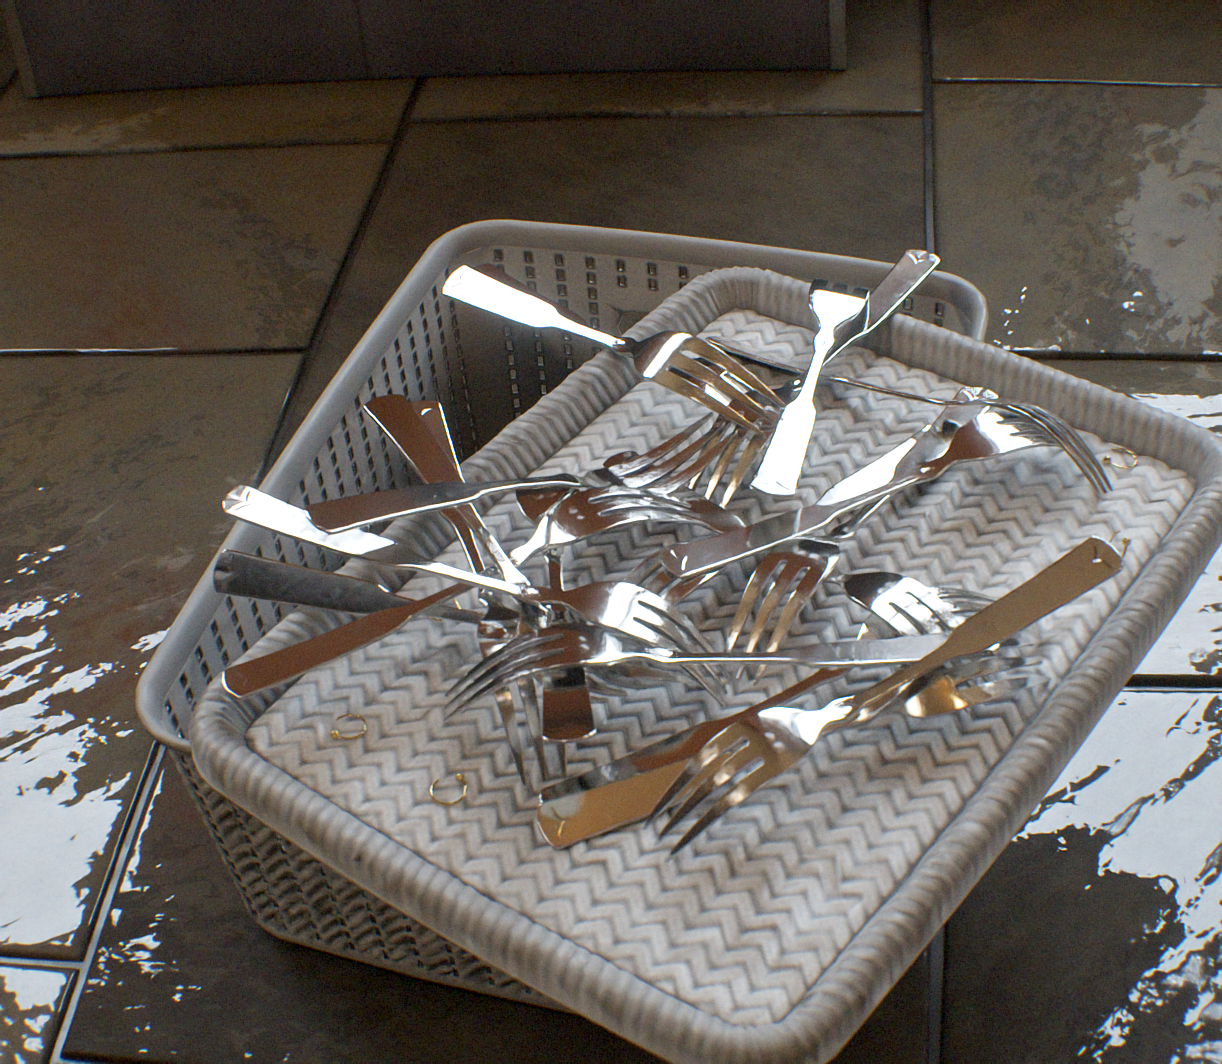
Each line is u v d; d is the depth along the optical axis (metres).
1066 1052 0.765
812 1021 0.601
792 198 1.261
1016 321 1.138
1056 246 1.196
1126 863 0.836
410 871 0.657
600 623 0.701
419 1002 0.812
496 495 0.821
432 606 0.736
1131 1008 0.778
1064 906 0.822
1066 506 0.795
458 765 0.710
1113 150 1.277
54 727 0.950
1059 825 0.856
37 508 1.082
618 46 1.393
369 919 0.791
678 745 0.705
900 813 0.681
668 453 0.836
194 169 1.359
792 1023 0.601
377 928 0.834
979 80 1.365
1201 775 0.869
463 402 1.032
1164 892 0.821
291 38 1.416
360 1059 0.791
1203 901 0.816
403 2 1.386
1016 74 1.367
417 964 0.804
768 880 0.663
